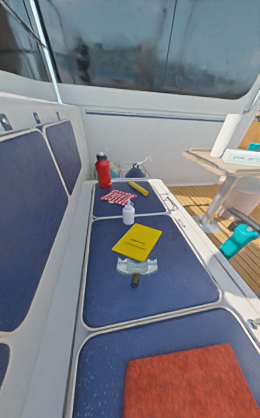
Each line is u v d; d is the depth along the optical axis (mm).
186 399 209
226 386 221
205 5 847
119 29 864
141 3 805
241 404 208
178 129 1407
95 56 935
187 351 255
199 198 1654
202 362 242
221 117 1398
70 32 843
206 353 251
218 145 803
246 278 854
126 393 213
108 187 836
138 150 1490
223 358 247
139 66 1007
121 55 951
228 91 1223
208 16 882
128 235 515
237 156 721
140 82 1078
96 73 999
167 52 976
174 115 1309
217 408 204
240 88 1220
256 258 982
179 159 1656
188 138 1492
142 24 864
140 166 1631
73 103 1106
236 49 1022
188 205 1484
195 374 230
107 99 1123
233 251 631
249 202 1155
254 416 201
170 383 221
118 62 974
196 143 1549
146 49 948
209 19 892
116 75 1024
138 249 465
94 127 1265
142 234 524
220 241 1098
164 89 1137
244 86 1214
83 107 1148
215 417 198
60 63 933
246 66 1109
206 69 1082
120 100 1142
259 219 1370
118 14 821
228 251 644
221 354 251
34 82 940
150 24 869
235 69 1112
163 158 1610
